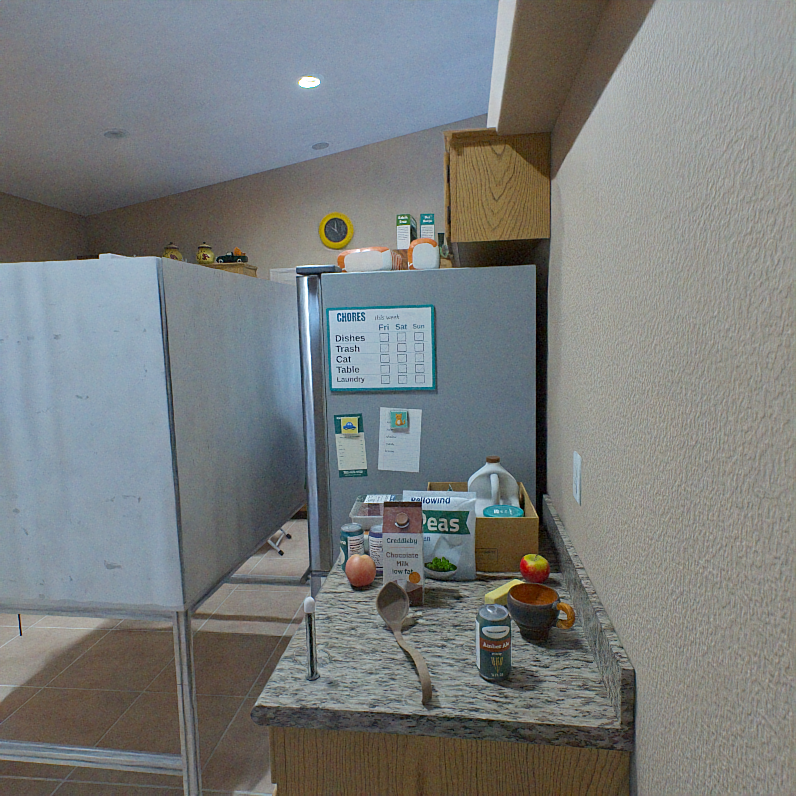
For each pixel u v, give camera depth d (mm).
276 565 3733
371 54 3301
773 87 470
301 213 4864
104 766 1801
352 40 3114
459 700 969
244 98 3518
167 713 2316
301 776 997
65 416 1648
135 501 1646
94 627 3018
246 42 2935
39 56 2729
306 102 3738
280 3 2680
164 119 3587
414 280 1795
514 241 1895
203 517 1770
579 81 1257
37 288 1617
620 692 890
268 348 2303
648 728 824
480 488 1673
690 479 649
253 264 4973
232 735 2177
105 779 1990
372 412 1866
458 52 3489
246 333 2090
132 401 1612
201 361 1763
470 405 1821
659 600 763
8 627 3054
